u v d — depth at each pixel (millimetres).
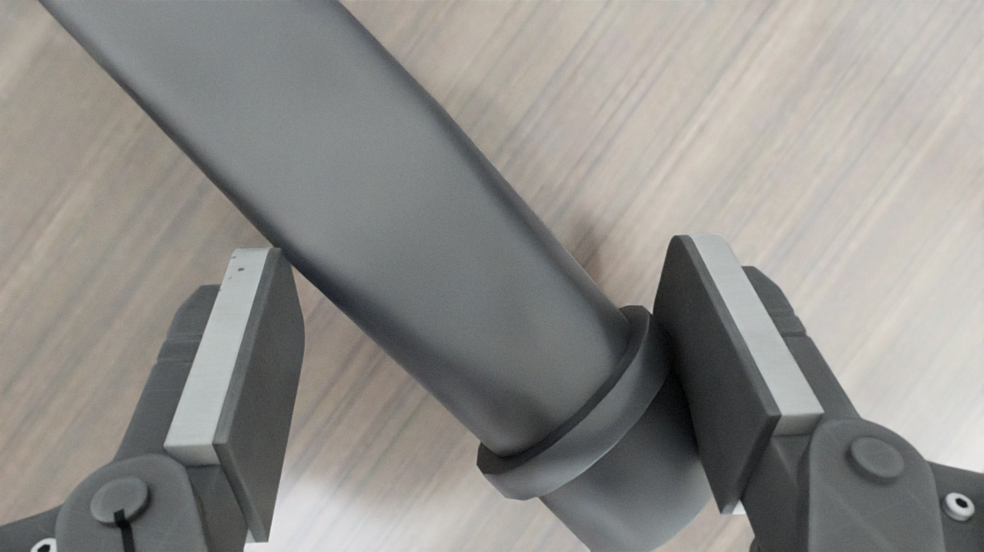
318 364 119
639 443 93
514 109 118
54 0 91
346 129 94
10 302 109
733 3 122
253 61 93
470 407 95
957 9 129
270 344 89
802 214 130
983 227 137
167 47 92
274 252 95
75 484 115
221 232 113
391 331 95
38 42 104
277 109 93
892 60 128
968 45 131
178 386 81
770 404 75
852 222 132
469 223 94
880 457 67
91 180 109
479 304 93
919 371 140
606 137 121
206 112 93
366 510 125
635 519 94
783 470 74
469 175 95
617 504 94
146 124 109
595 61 119
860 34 127
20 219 108
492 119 118
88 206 109
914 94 130
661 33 120
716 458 89
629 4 119
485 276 93
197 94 93
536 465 90
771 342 83
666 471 93
